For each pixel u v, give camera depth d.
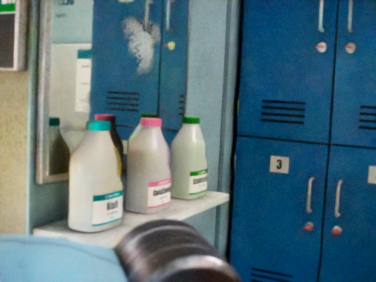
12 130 0.952
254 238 1.729
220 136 1.661
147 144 1.104
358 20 1.535
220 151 1.668
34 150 0.946
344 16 1.553
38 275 0.177
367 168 1.549
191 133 1.276
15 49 0.907
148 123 1.121
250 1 1.686
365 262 1.567
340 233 1.596
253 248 1.733
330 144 1.613
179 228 0.215
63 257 0.184
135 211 1.113
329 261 1.618
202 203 1.242
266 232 1.708
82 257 0.189
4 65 0.924
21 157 0.945
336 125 1.584
